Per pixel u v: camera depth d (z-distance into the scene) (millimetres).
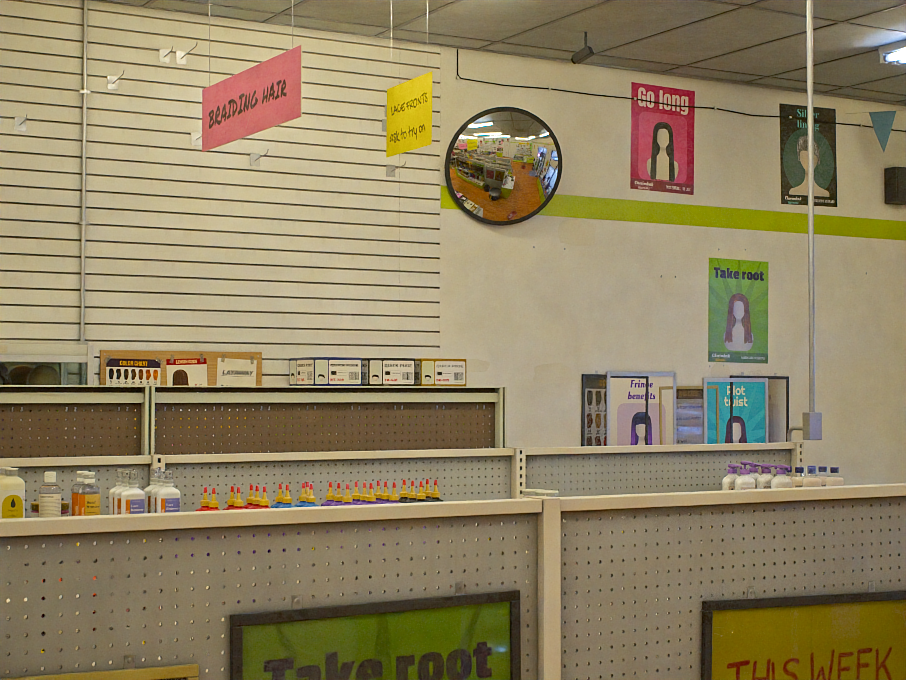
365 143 7868
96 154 7168
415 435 4976
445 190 8094
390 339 7910
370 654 2527
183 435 4586
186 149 7402
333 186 7772
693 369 8885
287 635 2454
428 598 2576
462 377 7688
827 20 7549
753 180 9148
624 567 2791
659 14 7399
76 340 7111
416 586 2578
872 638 3084
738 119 9102
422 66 8061
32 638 2258
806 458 9297
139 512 4125
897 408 9686
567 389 8446
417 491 4879
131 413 4509
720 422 8963
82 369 7087
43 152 7045
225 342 7475
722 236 9018
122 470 4238
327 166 7758
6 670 2445
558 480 5146
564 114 8485
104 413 4468
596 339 8552
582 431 8474
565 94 8491
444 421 5031
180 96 7380
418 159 8020
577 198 8511
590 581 2753
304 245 7683
